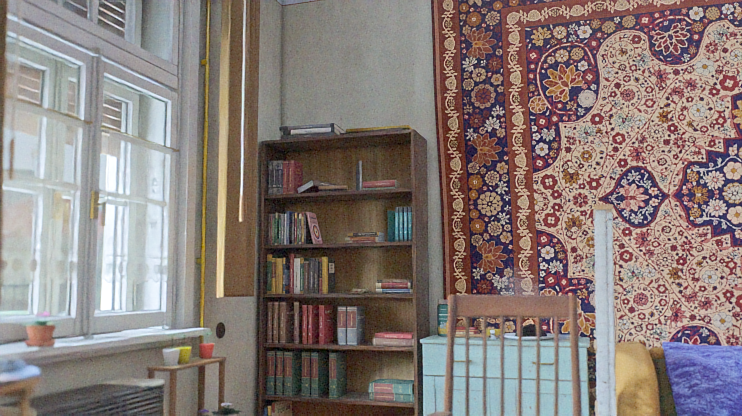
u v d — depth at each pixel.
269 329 3.843
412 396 3.566
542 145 3.728
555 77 3.745
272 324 3.850
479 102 3.867
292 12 4.320
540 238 3.681
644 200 3.534
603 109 3.650
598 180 3.619
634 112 3.598
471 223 3.810
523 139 3.760
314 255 4.077
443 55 3.957
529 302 2.461
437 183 3.909
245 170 3.223
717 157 3.452
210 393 3.358
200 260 3.275
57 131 2.469
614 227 3.574
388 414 3.836
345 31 4.190
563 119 3.710
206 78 3.367
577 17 3.743
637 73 3.614
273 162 3.943
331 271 3.852
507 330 3.678
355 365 3.926
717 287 3.389
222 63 3.255
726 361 3.056
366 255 3.974
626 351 2.980
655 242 3.491
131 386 2.452
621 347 3.086
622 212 3.569
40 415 2.217
